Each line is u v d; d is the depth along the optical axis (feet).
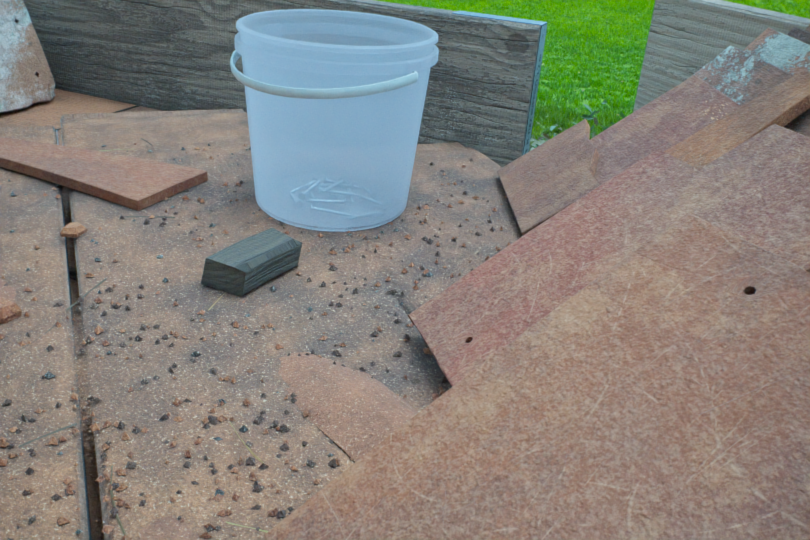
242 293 1.910
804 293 1.120
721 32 2.950
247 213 2.375
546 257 1.684
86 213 2.286
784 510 0.915
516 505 1.056
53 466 1.350
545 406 1.151
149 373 1.612
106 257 2.054
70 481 1.316
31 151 2.587
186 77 3.718
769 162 1.575
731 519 0.931
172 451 1.405
